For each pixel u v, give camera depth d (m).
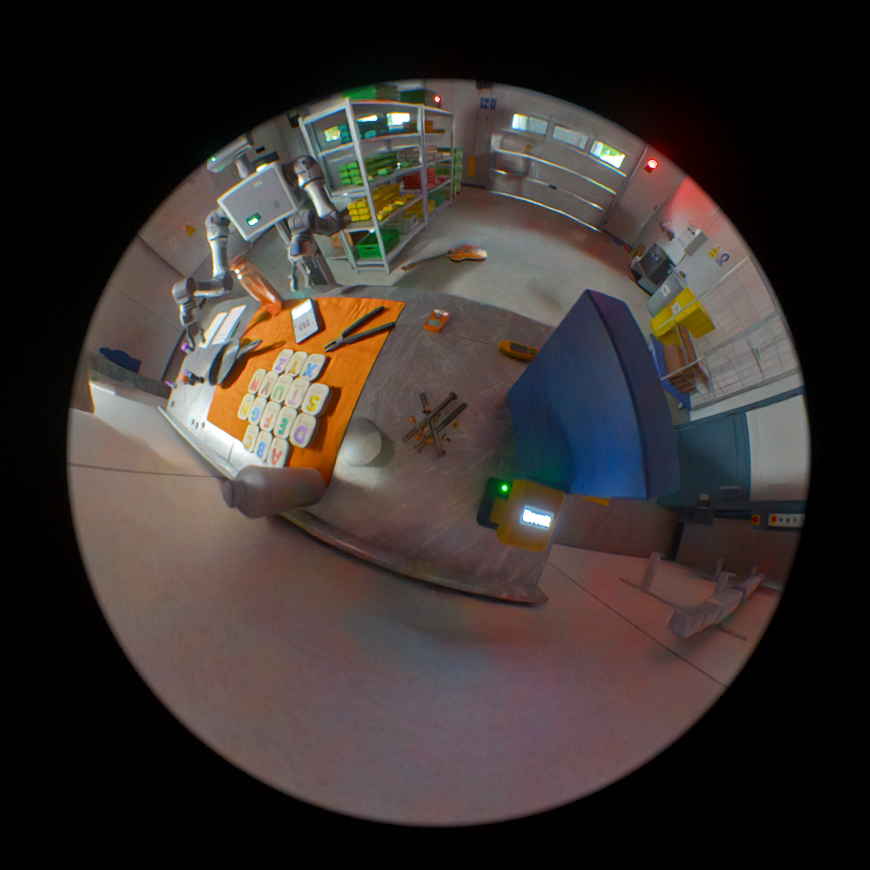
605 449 0.160
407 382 0.435
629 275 1.673
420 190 1.168
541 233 1.724
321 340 0.455
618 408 0.136
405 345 0.447
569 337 0.185
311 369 0.435
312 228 0.287
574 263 1.624
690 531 0.988
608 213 1.377
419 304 0.465
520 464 0.394
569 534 1.238
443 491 0.405
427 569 0.350
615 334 0.124
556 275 1.565
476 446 0.415
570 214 1.882
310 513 0.400
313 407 0.413
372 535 0.394
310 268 0.362
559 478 0.251
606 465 0.159
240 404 0.438
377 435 0.420
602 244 1.793
